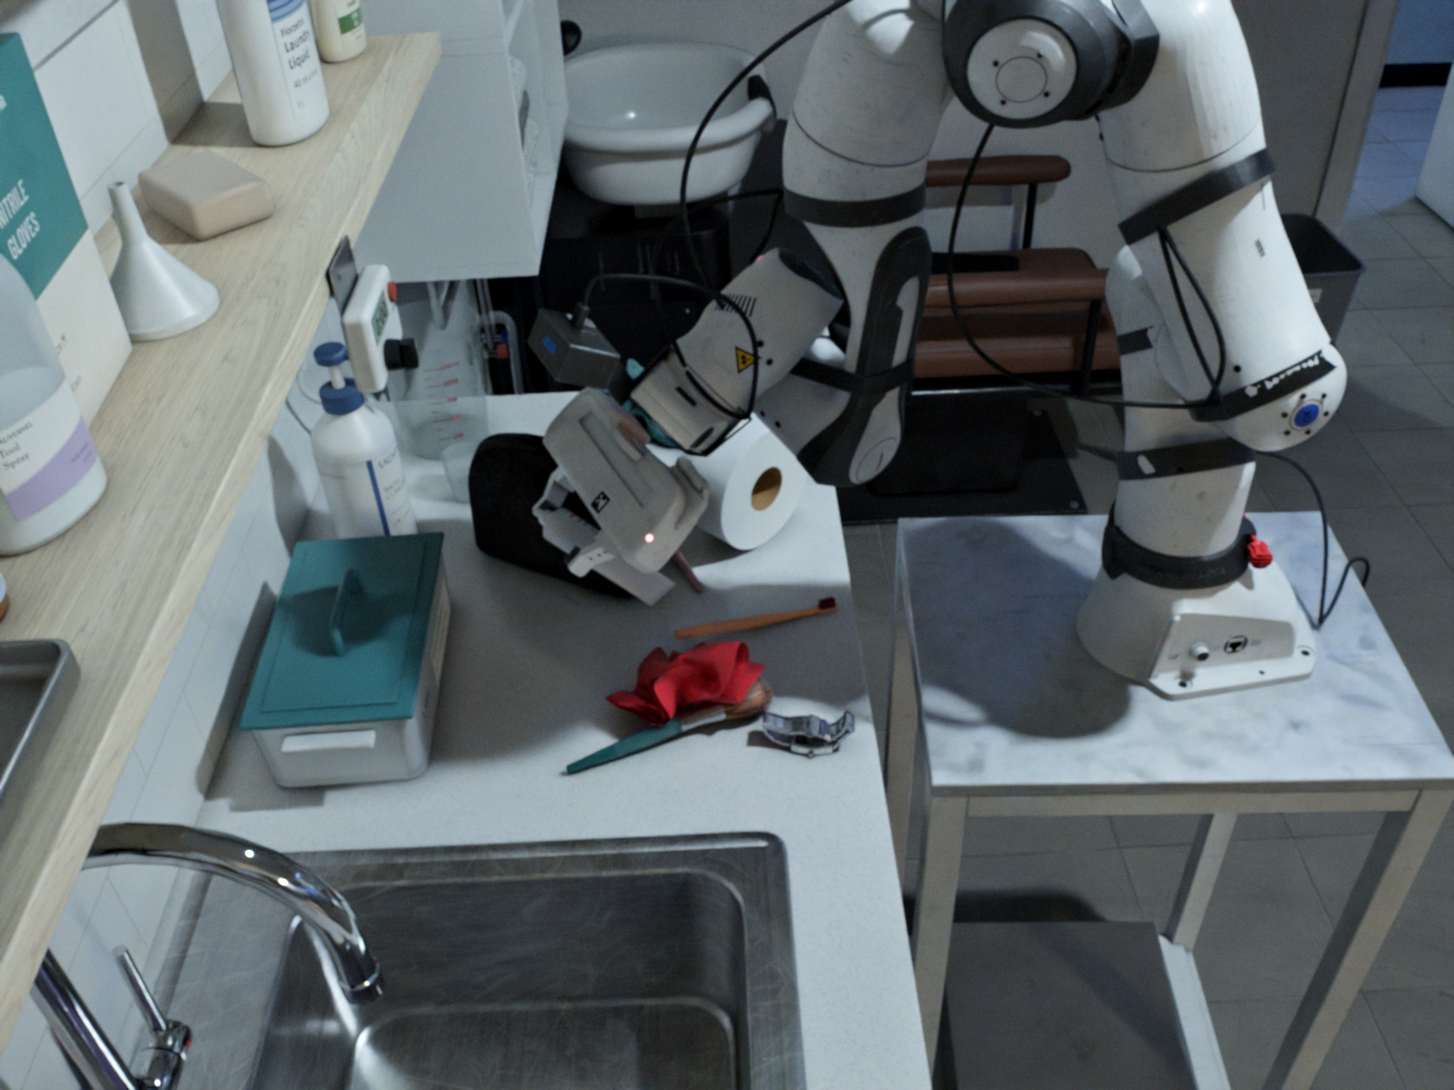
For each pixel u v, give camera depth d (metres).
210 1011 0.983
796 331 1.049
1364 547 2.763
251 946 1.029
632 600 1.348
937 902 1.222
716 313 1.054
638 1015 1.159
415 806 1.141
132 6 1.078
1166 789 1.113
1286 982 1.958
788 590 1.351
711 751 1.179
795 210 0.990
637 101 2.688
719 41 2.779
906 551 1.366
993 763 1.131
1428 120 4.654
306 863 1.092
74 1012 0.767
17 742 0.540
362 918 1.096
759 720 1.207
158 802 1.063
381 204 1.562
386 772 1.152
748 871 1.070
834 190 0.953
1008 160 2.858
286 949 1.028
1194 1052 1.718
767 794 1.137
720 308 1.054
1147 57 0.829
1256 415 0.949
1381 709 1.161
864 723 1.199
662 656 1.213
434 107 1.489
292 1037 1.018
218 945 1.031
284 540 1.406
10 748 0.562
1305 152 2.974
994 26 0.790
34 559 0.675
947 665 1.229
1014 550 1.360
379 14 1.421
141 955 1.015
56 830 0.530
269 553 1.357
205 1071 0.944
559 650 1.292
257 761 1.190
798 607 1.329
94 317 0.793
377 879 1.077
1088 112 0.856
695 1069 1.116
